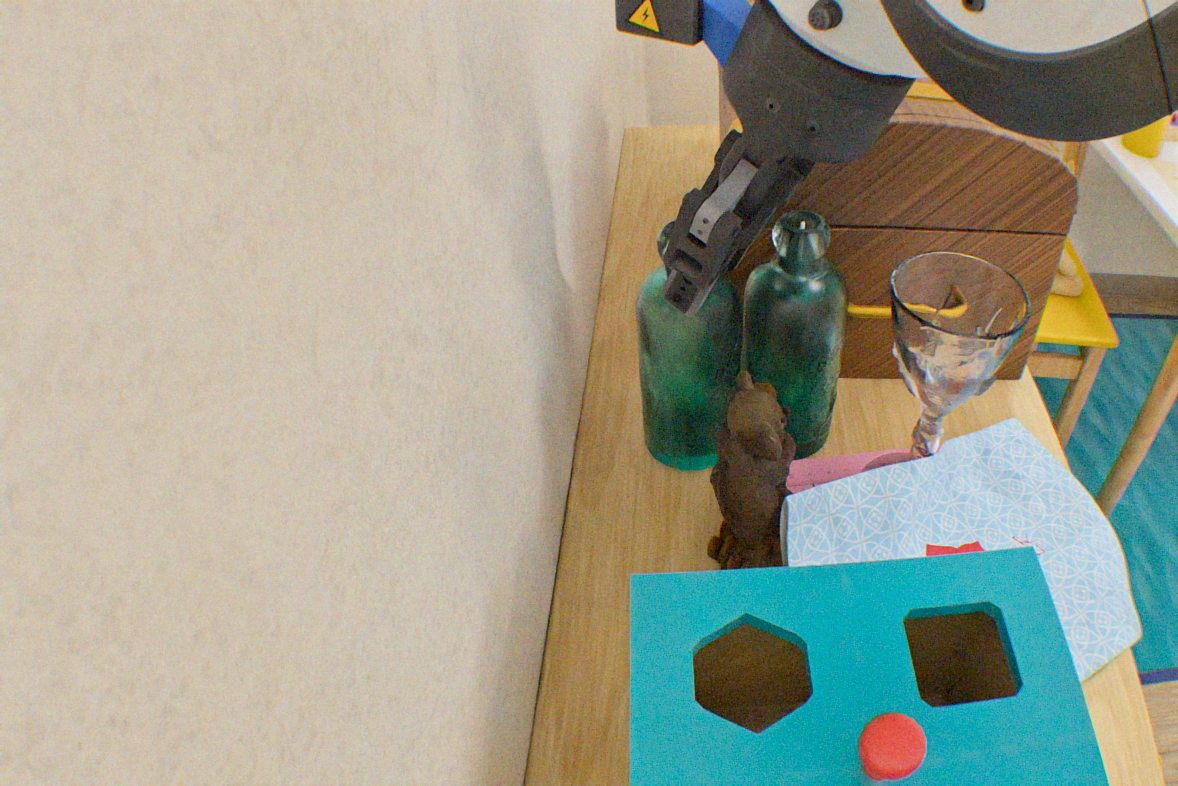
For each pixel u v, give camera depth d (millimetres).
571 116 519
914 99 430
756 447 367
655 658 273
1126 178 912
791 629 275
